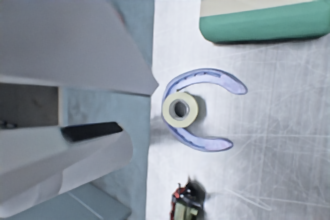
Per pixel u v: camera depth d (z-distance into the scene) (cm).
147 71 6.3
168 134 32.2
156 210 34.9
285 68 22.3
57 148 5.6
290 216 23.1
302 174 22.1
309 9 17.3
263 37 21.2
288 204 23.1
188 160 30.4
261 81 23.8
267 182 24.2
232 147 26.4
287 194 23.1
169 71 31.2
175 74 30.6
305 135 21.7
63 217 149.7
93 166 29.2
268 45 23.1
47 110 238.4
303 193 22.2
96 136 7.2
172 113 28.5
